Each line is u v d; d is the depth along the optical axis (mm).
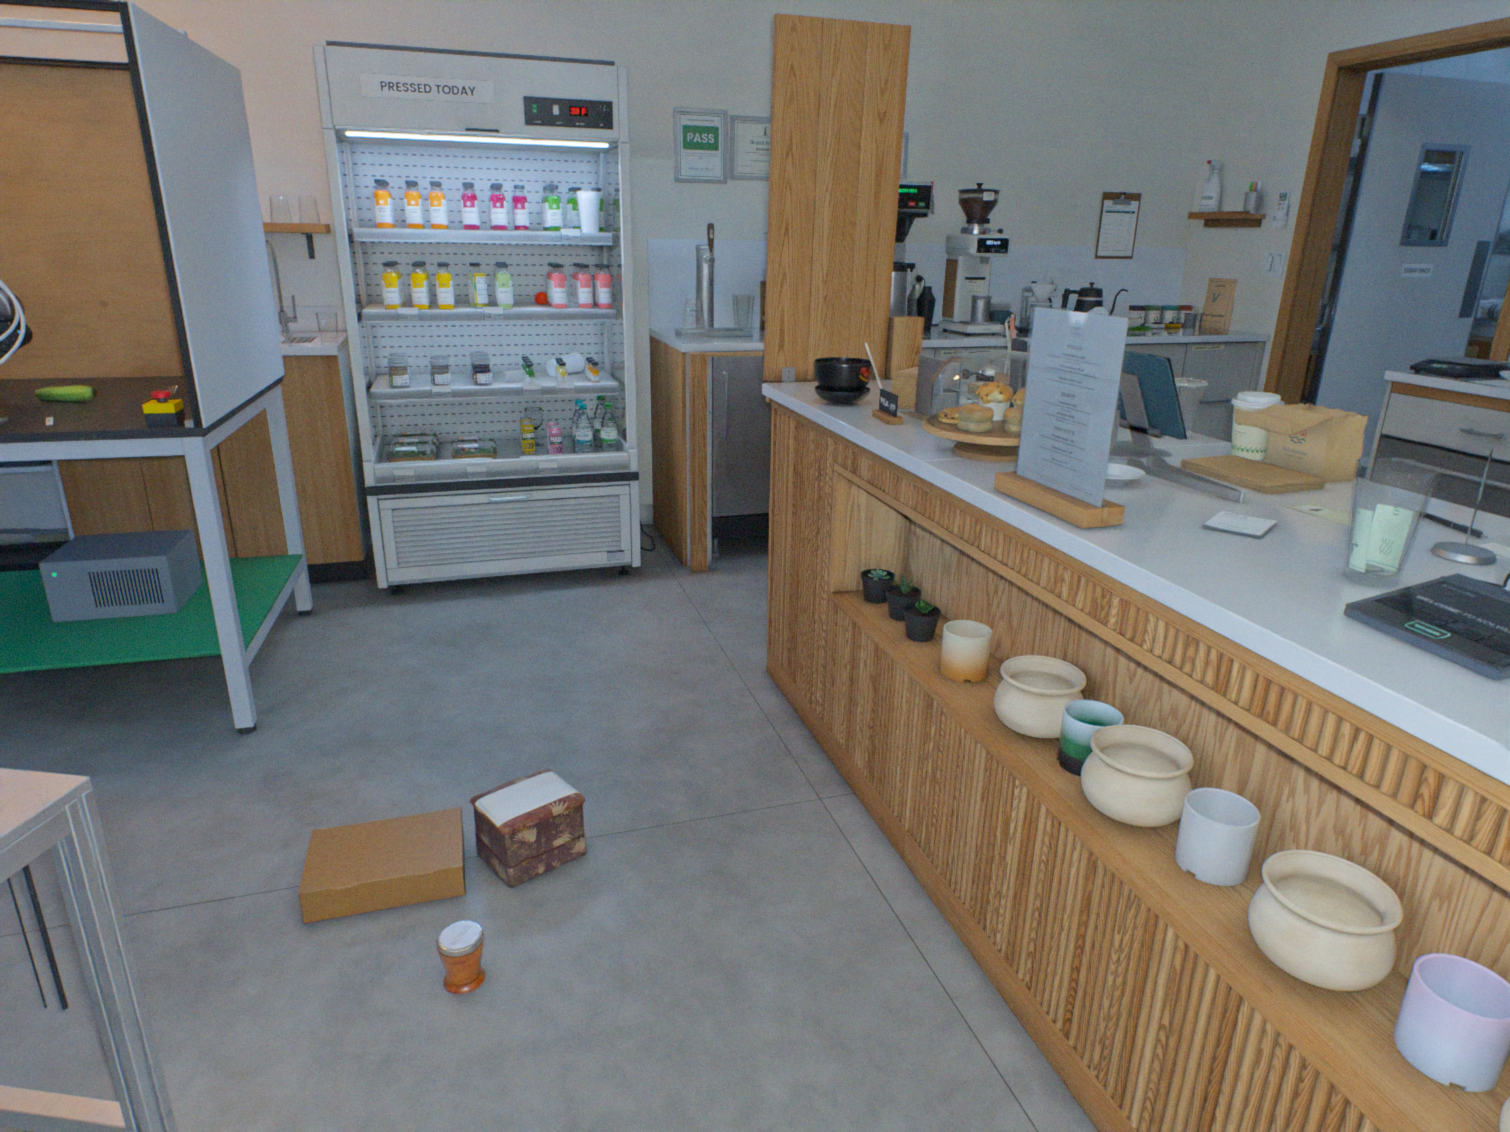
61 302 2917
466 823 2204
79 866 1147
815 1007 1697
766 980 1757
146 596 2729
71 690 2794
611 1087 1531
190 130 2334
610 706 2760
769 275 2621
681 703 2785
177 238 2185
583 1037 1625
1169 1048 1292
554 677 2933
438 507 3471
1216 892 1308
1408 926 1154
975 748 1751
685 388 3689
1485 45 3476
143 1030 1263
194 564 2937
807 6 3978
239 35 3425
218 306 2464
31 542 3710
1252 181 4470
